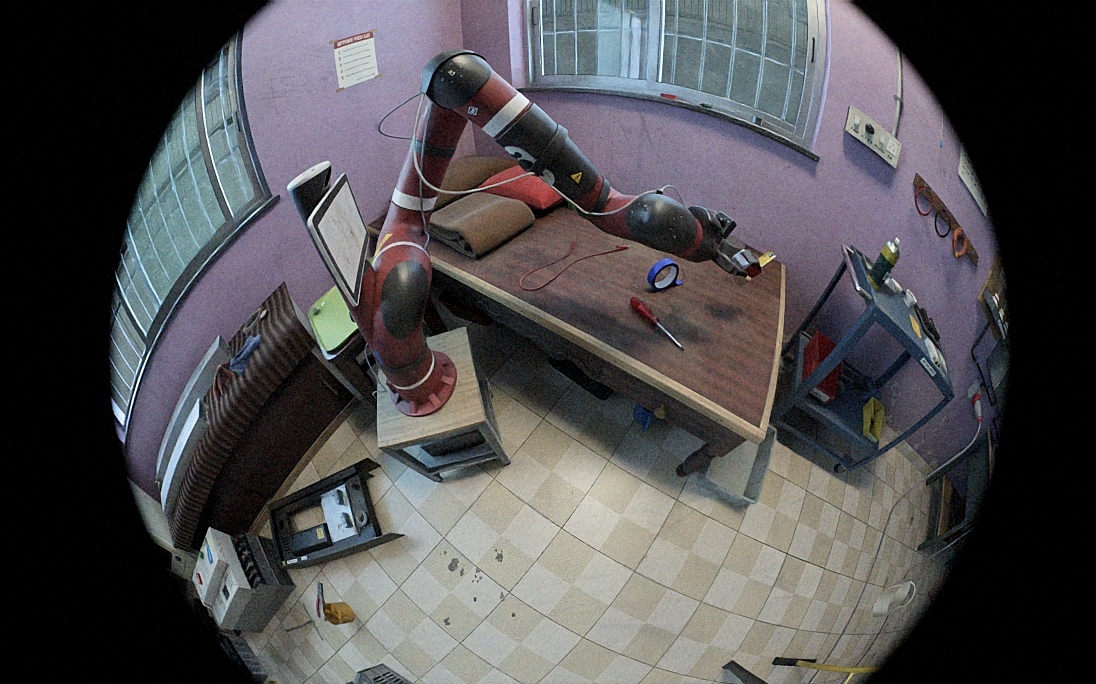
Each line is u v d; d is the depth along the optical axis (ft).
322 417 3.185
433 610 2.141
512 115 1.097
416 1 1.584
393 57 2.282
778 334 2.322
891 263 1.270
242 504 1.872
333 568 2.201
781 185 2.429
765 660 1.286
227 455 1.596
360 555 2.423
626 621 2.127
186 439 1.009
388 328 1.593
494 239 2.969
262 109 1.139
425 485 3.126
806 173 2.078
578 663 1.796
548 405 3.826
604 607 2.261
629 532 2.807
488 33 2.657
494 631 2.054
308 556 1.987
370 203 3.766
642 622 2.098
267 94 1.033
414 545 2.637
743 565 2.346
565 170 1.387
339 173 2.969
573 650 1.918
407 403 2.283
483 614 2.186
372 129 2.971
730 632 1.784
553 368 4.177
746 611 1.925
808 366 2.734
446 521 2.869
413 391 2.142
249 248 2.167
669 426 3.592
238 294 2.242
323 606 1.600
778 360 2.139
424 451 2.926
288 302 2.570
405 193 1.637
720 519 2.777
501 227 3.014
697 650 1.720
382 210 4.043
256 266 2.400
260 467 2.221
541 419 3.706
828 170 1.825
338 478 2.750
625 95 2.732
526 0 2.096
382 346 1.685
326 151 2.551
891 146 0.825
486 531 2.828
